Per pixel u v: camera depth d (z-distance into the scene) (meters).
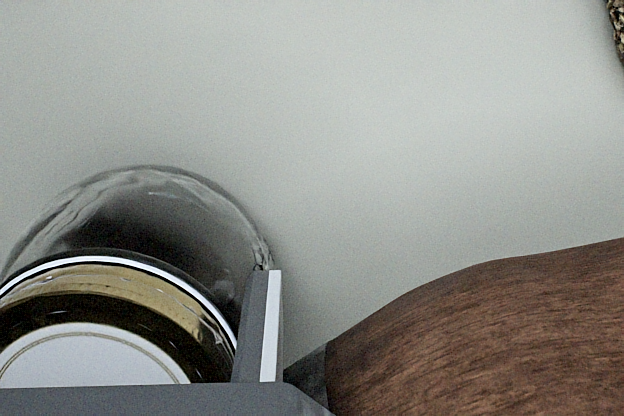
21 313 0.146
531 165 0.229
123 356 0.151
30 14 0.208
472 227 0.237
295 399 0.112
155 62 0.214
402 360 0.166
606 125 0.225
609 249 0.184
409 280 0.244
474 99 0.221
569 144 0.227
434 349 0.163
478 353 0.157
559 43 0.215
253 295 0.163
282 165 0.227
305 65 0.215
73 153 0.224
